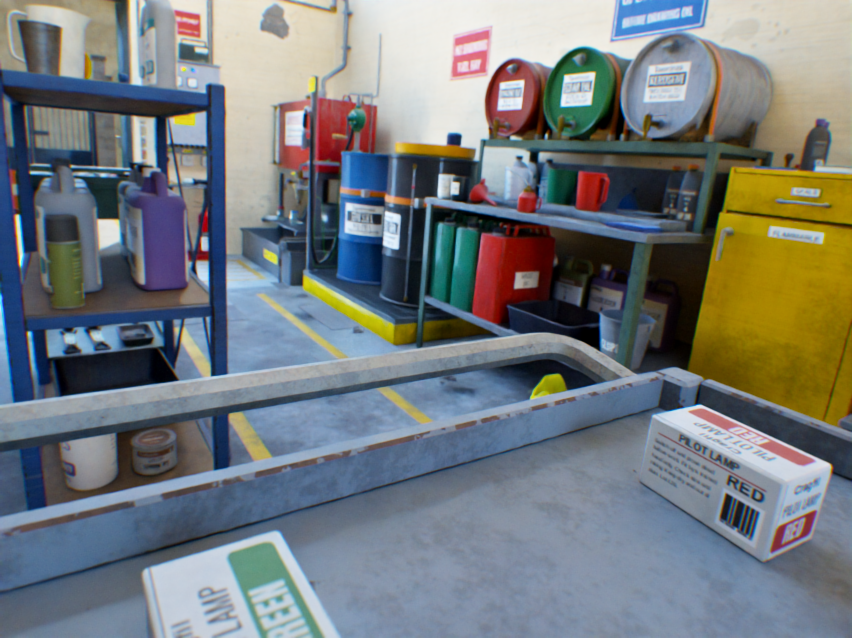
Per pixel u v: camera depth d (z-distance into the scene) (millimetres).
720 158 2178
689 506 267
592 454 320
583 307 2643
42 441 274
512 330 2433
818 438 323
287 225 4640
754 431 273
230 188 5142
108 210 1965
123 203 1664
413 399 2366
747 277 1814
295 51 5148
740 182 1813
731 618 204
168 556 213
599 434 346
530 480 288
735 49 2217
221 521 227
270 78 5088
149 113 1756
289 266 4180
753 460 243
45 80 1026
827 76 1953
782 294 1726
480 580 214
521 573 220
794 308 1700
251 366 2584
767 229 1751
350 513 249
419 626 190
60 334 2261
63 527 193
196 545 221
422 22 4065
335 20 5276
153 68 1234
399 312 3167
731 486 247
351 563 218
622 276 2765
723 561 235
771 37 2099
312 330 3188
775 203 1727
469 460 299
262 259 4742
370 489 267
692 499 265
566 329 2160
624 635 193
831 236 1602
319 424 2078
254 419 2074
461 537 239
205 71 4626
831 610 211
